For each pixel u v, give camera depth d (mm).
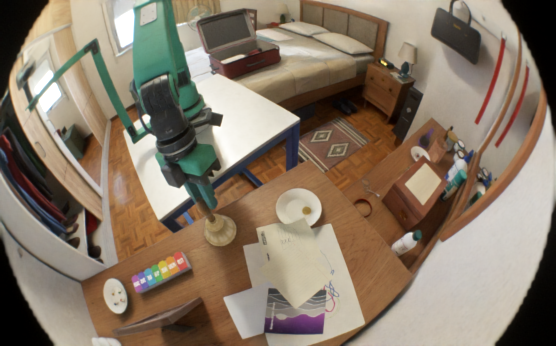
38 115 567
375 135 1929
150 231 1402
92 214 1302
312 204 513
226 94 877
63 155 949
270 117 761
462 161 552
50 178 900
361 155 1779
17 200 241
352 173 1667
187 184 361
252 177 1517
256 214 517
